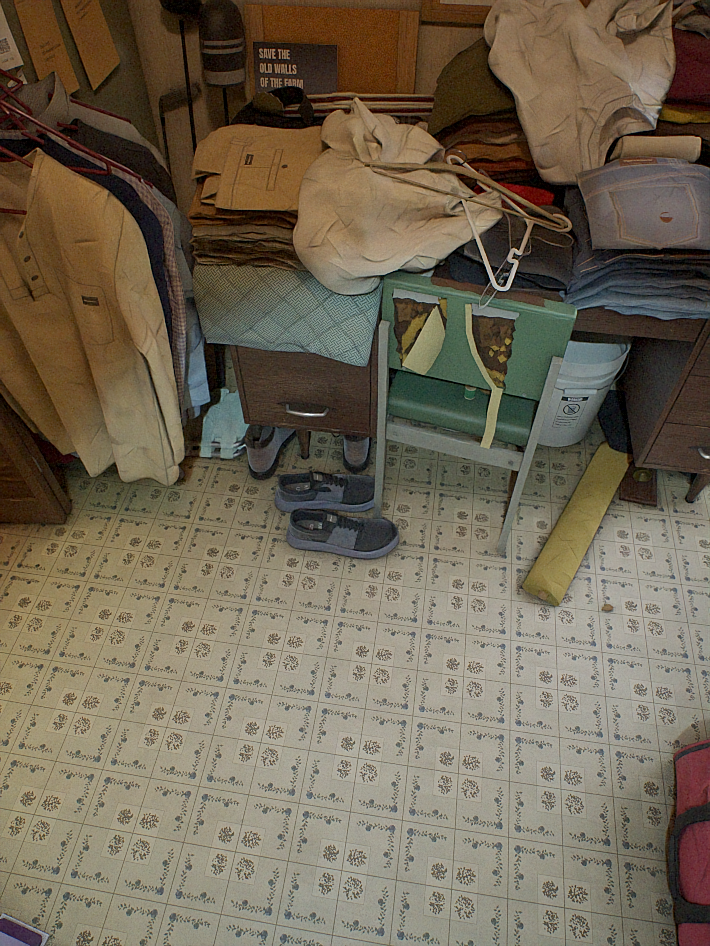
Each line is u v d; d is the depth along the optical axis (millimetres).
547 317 1272
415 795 1465
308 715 1578
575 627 1715
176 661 1665
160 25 1642
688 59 1301
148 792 1472
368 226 1292
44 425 1626
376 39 1575
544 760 1509
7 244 1245
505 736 1544
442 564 1837
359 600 1769
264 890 1352
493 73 1359
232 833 1419
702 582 1794
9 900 1340
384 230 1319
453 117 1421
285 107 1637
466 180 1547
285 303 1456
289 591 1788
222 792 1471
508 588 1788
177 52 1686
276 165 1355
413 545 1877
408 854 1392
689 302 1300
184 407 1790
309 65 1618
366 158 1303
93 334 1298
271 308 1474
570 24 1304
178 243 1408
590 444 2110
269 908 1332
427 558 1850
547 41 1348
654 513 1940
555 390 1910
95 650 1684
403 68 1604
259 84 1659
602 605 1754
